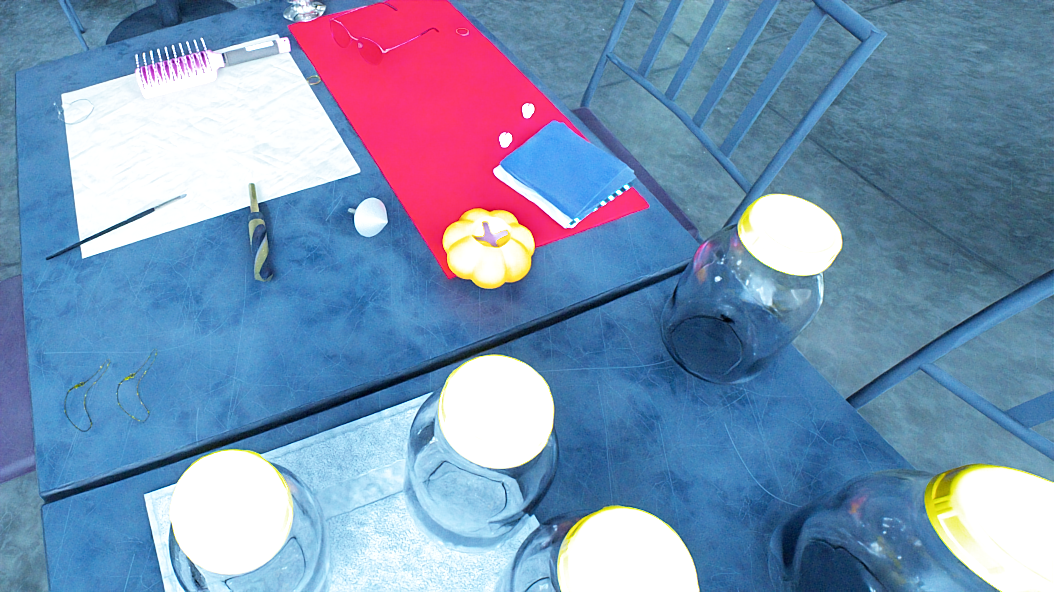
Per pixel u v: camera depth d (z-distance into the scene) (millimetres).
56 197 841
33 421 633
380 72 946
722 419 563
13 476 903
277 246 751
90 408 635
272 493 377
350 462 573
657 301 653
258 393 631
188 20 2441
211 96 950
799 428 548
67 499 575
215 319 693
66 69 1043
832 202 1644
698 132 1062
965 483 340
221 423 614
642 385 594
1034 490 337
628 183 756
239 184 822
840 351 1361
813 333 1398
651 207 737
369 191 794
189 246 763
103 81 1007
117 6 2681
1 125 2208
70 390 651
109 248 772
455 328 658
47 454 606
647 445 556
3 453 910
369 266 720
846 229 1581
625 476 540
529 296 674
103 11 2666
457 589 494
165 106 945
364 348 653
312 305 693
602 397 591
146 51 1052
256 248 738
